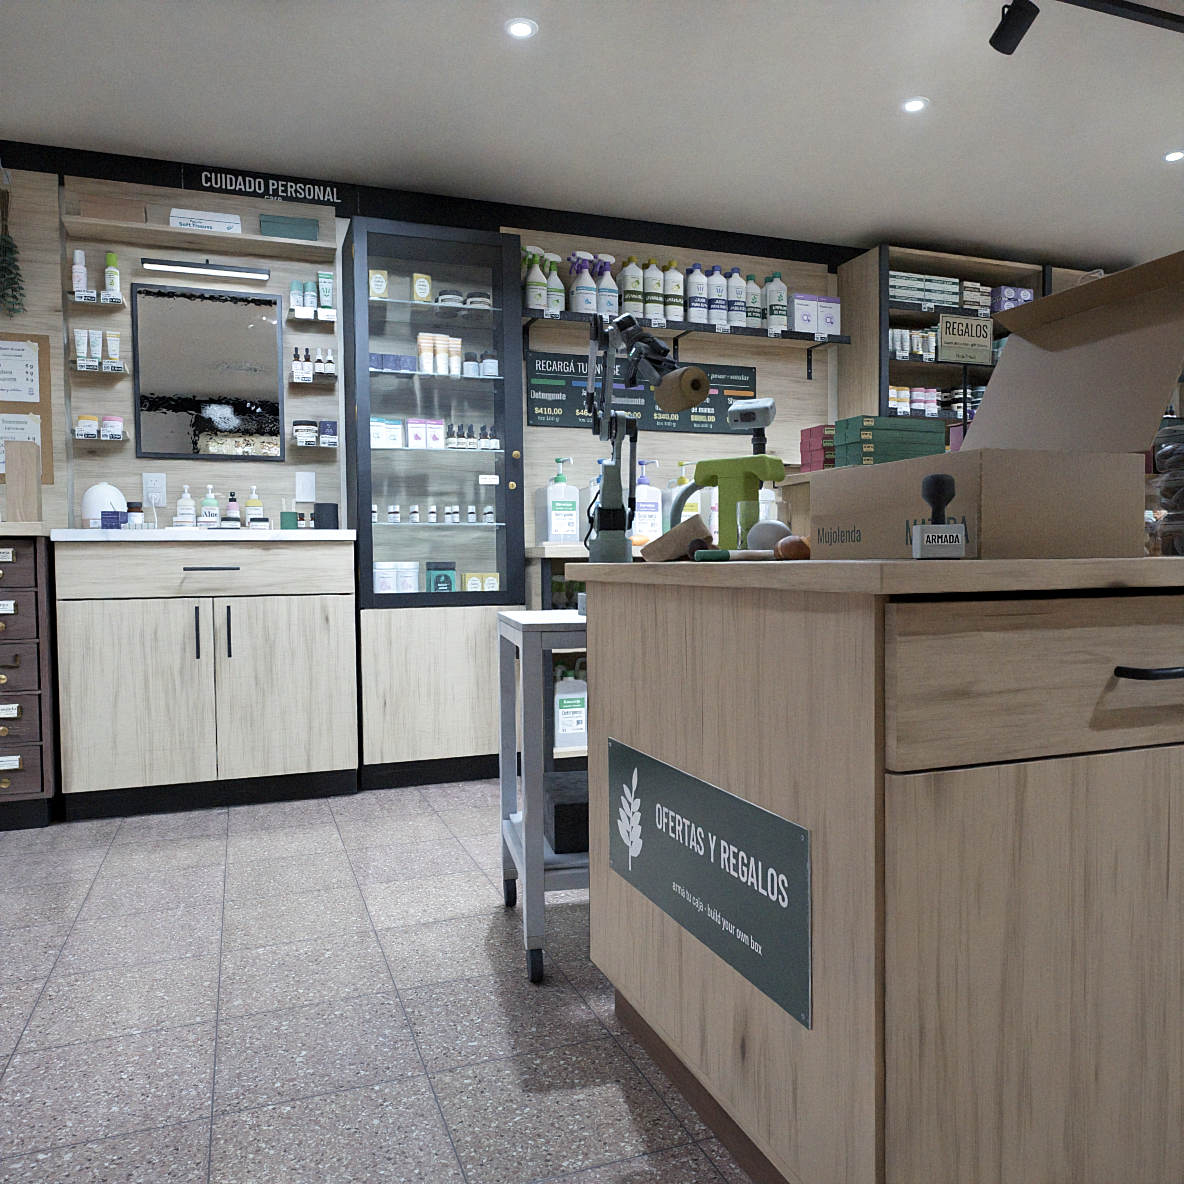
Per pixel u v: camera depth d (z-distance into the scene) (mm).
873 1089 932
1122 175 3610
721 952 1219
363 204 3622
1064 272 4442
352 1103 1412
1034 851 968
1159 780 1028
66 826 2943
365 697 3304
